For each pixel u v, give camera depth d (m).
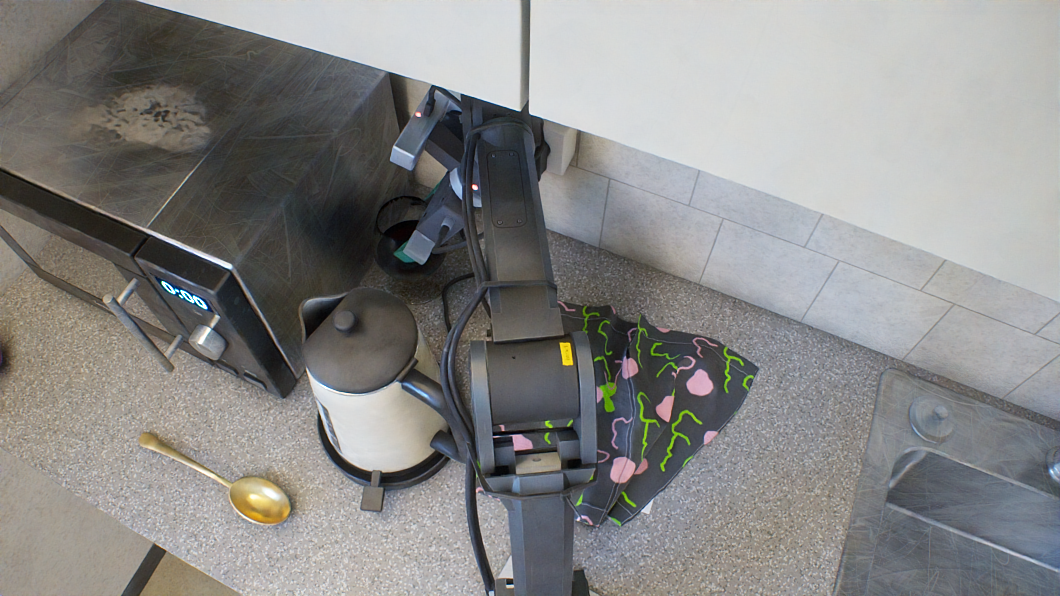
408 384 0.708
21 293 0.998
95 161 0.772
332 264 0.894
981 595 0.944
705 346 0.947
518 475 0.493
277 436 0.891
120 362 0.941
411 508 0.847
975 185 0.309
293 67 0.846
